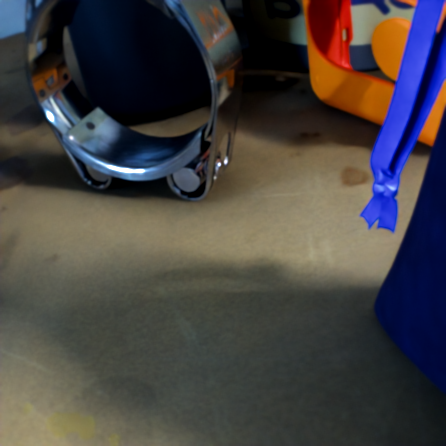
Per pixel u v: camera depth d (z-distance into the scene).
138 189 0.194
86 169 0.199
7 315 0.149
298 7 0.241
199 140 0.164
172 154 0.178
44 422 0.117
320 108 0.227
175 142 0.190
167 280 0.153
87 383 0.126
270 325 0.134
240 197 0.181
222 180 0.191
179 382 0.123
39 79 0.182
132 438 0.111
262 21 0.262
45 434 0.114
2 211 0.197
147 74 0.220
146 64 0.217
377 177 0.119
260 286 0.146
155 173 0.179
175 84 0.225
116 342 0.136
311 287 0.142
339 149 0.198
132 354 0.132
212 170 0.174
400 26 0.163
